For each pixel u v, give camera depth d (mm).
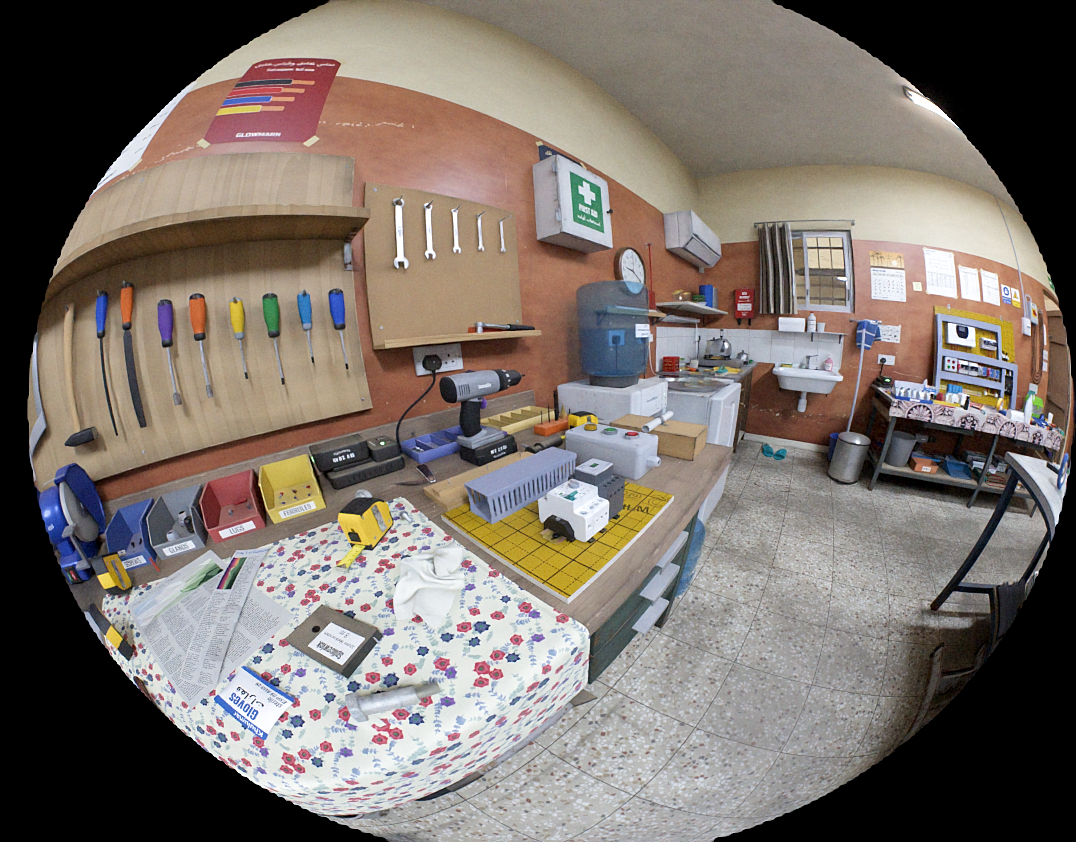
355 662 191
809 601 860
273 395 519
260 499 459
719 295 2485
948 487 1226
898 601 656
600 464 438
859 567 937
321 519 445
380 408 736
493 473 486
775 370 2042
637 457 554
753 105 976
